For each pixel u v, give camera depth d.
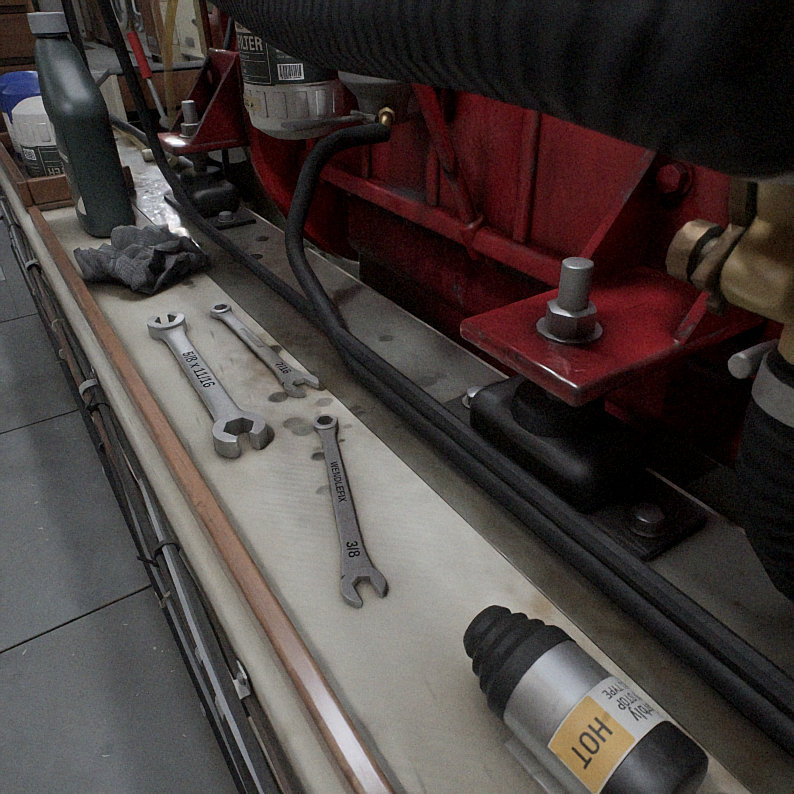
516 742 0.248
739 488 0.247
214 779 0.606
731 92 0.102
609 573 0.301
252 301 0.592
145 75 1.354
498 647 0.244
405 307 0.780
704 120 0.107
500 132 0.498
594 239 0.380
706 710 0.259
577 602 0.304
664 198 0.383
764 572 0.317
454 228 0.568
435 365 0.490
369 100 0.522
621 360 0.313
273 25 0.261
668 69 0.100
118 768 0.616
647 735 0.209
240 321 0.549
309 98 0.584
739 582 0.312
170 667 0.705
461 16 0.137
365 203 0.763
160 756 0.625
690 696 0.264
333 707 0.243
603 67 0.110
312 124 0.505
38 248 0.744
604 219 0.380
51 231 0.709
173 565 0.374
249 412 0.421
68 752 0.630
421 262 0.699
